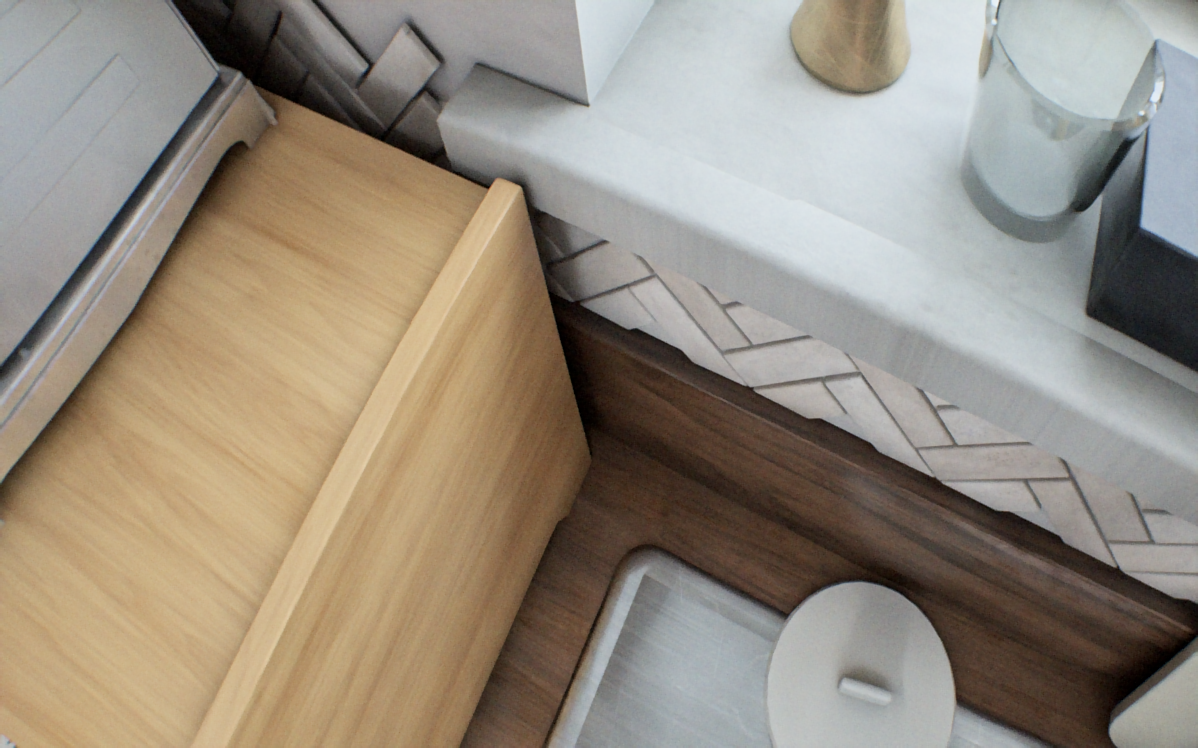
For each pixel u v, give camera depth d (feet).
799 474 1.396
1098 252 0.913
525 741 1.426
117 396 0.894
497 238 0.977
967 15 1.107
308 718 0.845
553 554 1.576
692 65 1.038
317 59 1.164
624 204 0.961
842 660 1.483
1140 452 0.854
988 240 0.940
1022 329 0.890
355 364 0.926
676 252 0.988
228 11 1.189
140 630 0.779
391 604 0.979
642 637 1.509
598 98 1.009
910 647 1.499
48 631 0.772
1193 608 1.198
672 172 0.962
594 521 1.608
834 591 1.543
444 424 0.988
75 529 0.821
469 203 1.028
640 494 1.635
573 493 1.599
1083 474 1.071
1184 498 0.876
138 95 0.887
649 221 0.964
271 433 0.884
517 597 1.453
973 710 1.466
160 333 0.934
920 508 1.287
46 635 0.770
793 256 0.918
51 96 0.799
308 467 0.869
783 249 0.921
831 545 1.571
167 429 0.879
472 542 1.181
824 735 1.428
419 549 1.016
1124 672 1.409
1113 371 0.873
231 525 0.835
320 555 0.792
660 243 0.989
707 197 0.948
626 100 1.009
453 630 1.202
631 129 0.988
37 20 0.775
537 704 1.456
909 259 0.923
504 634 1.441
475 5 0.956
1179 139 0.828
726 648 1.507
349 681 0.921
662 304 1.253
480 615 1.297
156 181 0.922
